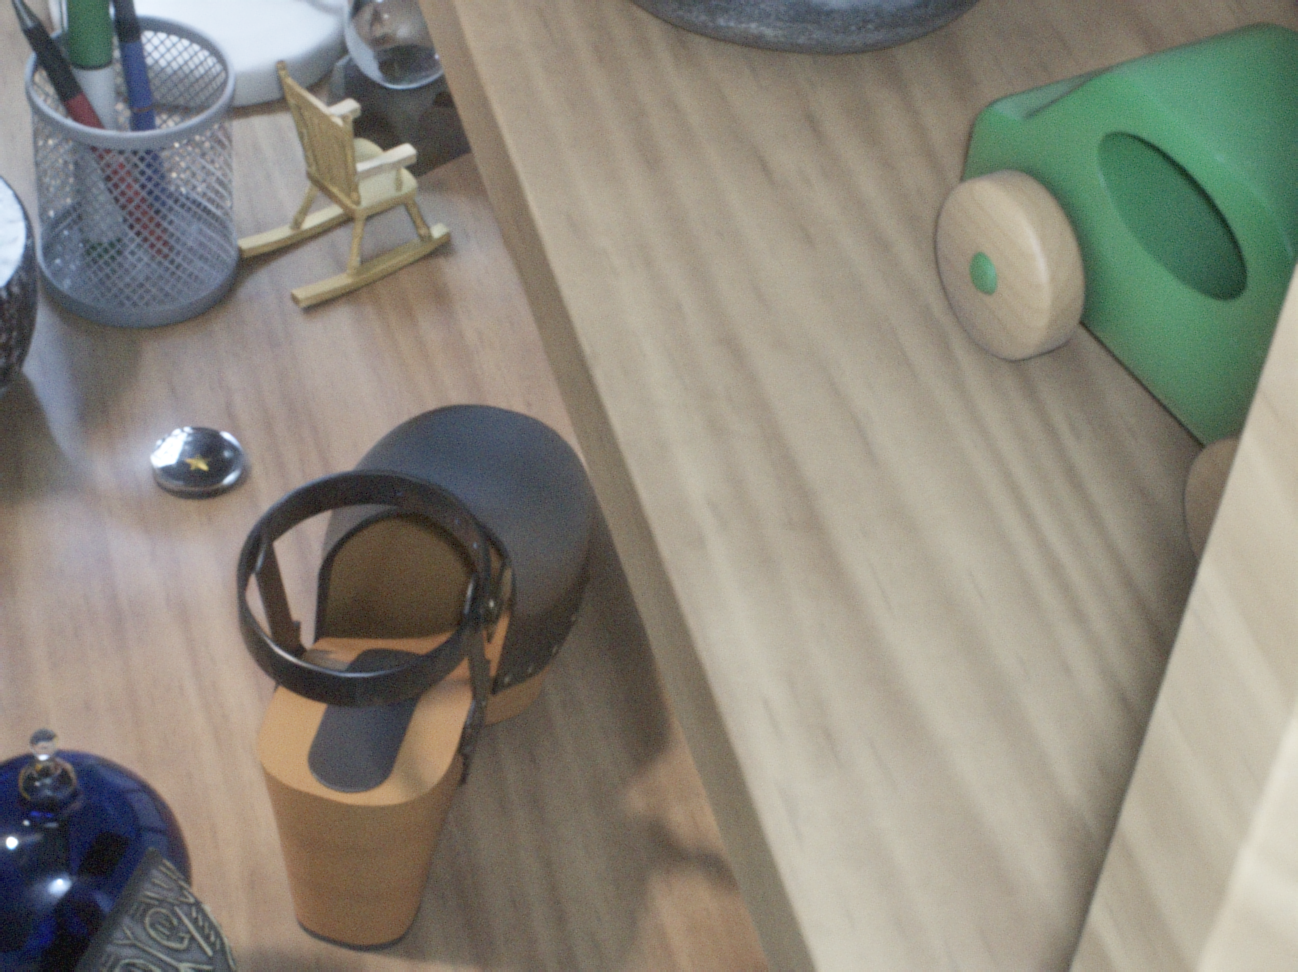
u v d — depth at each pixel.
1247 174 0.448
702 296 0.509
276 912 0.948
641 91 0.552
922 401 0.495
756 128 0.547
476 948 0.945
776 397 0.492
